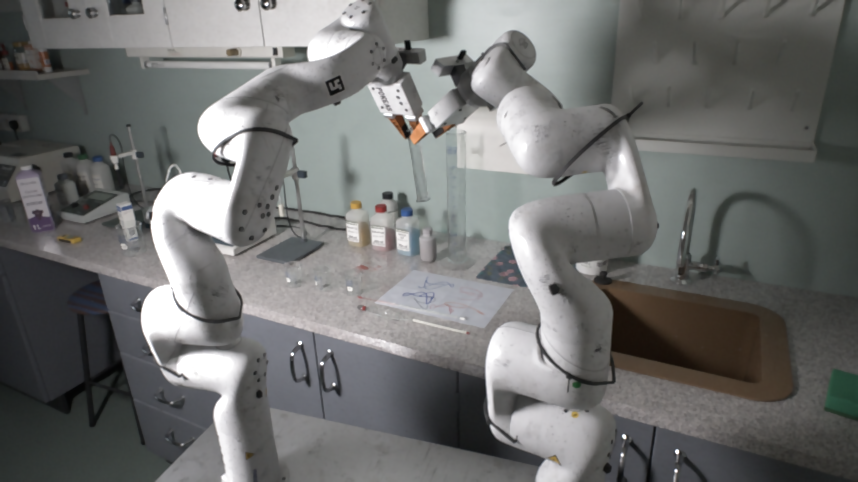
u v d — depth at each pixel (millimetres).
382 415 1387
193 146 2282
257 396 963
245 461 997
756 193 1388
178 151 2335
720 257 1480
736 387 1060
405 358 1283
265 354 972
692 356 1402
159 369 1809
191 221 816
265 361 974
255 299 1476
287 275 1520
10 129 2801
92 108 2503
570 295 635
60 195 2209
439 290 1480
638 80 1409
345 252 1738
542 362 713
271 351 1504
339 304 1433
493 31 1552
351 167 1944
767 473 975
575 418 755
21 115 2741
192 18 1675
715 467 1017
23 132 2832
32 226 1994
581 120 687
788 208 1367
